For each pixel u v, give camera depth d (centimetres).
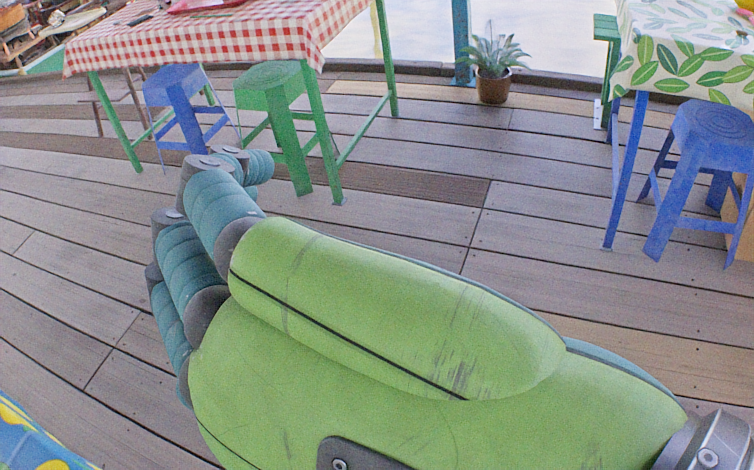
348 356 8.0
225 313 9.5
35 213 216.3
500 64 203.1
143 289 165.2
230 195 10.4
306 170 184.8
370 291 7.9
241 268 8.6
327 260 8.3
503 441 6.7
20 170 256.4
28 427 46.7
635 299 132.3
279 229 8.8
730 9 108.0
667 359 116.3
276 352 8.6
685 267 136.7
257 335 8.9
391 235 166.9
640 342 121.9
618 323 127.7
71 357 146.2
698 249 140.8
